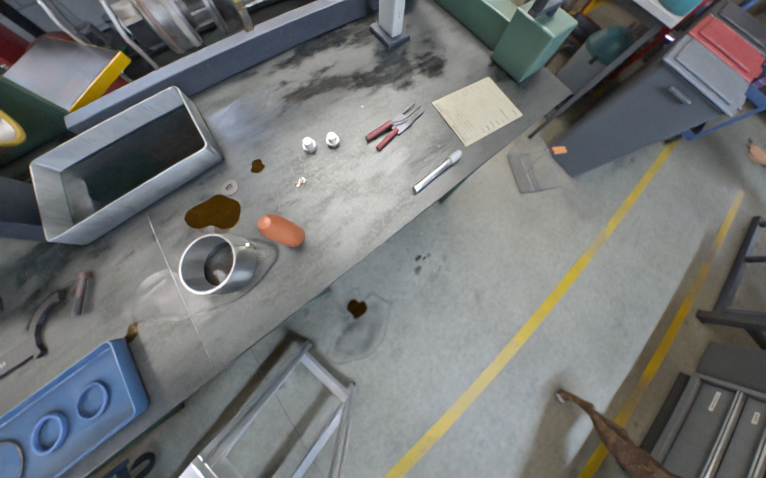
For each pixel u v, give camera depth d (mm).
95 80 620
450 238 1202
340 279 1101
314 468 865
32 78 608
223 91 409
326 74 437
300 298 311
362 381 975
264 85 419
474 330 1071
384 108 420
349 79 437
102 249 309
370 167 380
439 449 914
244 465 850
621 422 982
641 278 1211
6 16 956
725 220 1384
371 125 406
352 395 871
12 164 338
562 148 1087
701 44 782
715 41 802
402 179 377
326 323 1037
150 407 258
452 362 1022
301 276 320
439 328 1064
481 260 1178
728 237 1345
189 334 286
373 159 385
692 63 733
